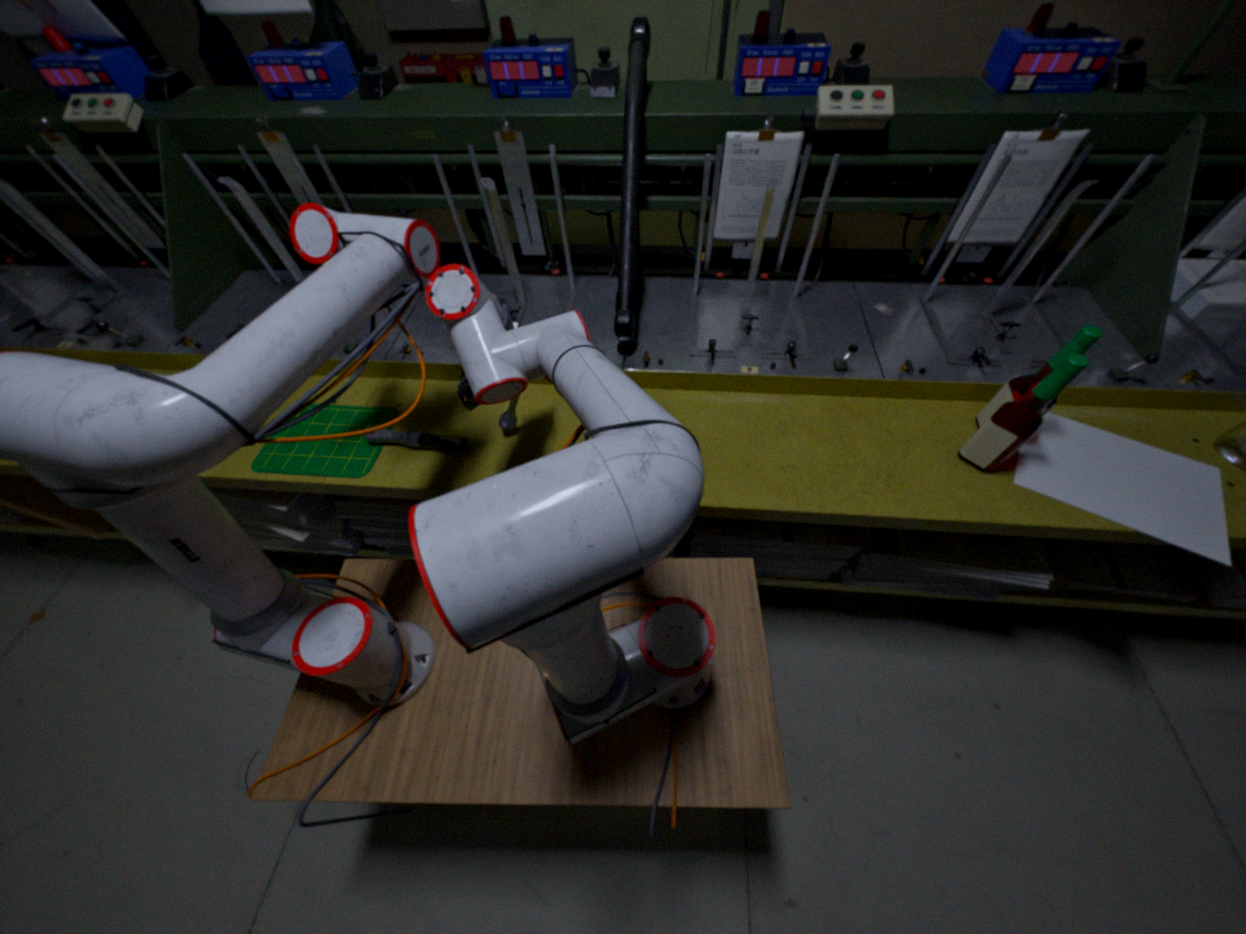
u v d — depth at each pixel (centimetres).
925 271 130.7
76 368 42.7
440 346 119.8
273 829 129.6
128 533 52.2
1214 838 122.0
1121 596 129.0
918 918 115.0
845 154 110.9
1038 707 140.9
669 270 166.3
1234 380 103.9
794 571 132.7
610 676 56.8
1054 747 134.8
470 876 122.4
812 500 96.3
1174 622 154.0
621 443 33.9
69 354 125.5
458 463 105.0
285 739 78.8
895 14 162.8
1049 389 81.6
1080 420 106.3
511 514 30.4
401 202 128.4
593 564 31.6
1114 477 97.0
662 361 112.8
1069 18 159.9
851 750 136.0
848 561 132.8
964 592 129.2
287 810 132.1
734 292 129.2
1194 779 129.4
